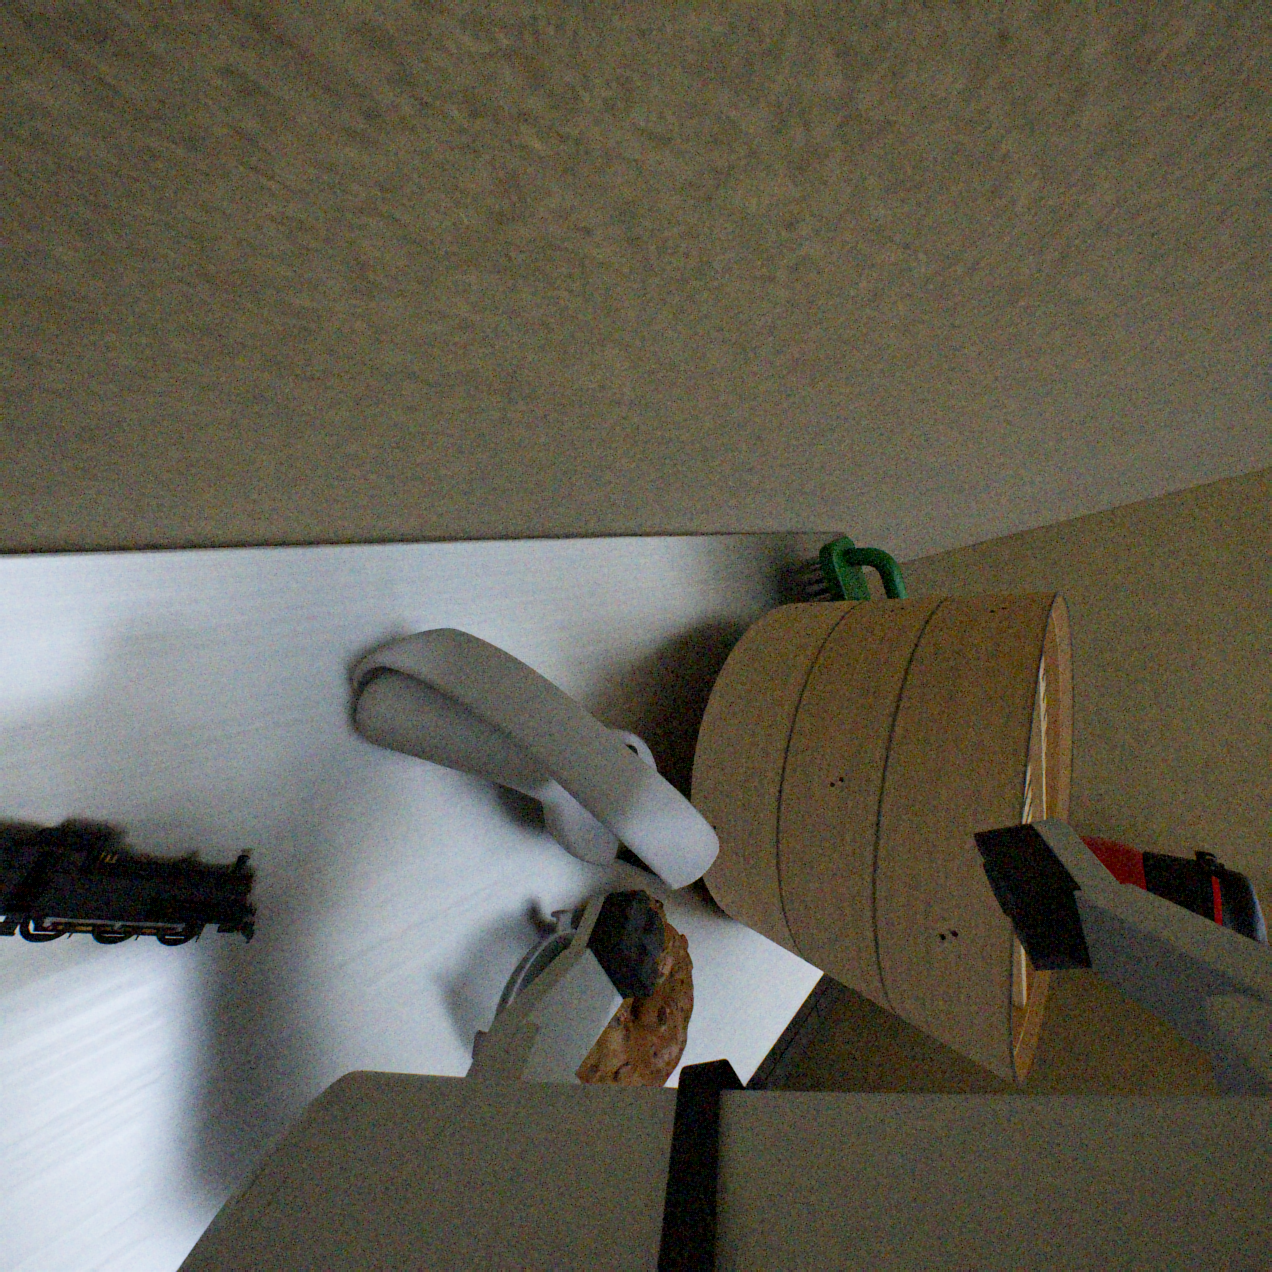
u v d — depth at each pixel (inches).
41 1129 4.68
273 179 2.29
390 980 7.00
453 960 7.64
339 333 3.38
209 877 5.54
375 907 7.03
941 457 11.38
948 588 70.75
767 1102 2.10
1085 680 60.22
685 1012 9.11
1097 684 59.35
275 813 6.41
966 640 7.91
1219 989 2.02
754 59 2.26
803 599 17.33
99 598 5.56
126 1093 5.11
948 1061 57.30
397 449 5.22
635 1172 2.04
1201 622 51.39
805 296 4.20
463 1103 2.74
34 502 4.47
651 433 6.39
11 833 4.86
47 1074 4.77
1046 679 12.11
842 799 7.88
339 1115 3.02
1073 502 33.98
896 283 4.28
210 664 6.18
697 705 12.58
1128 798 58.89
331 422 4.43
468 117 2.23
